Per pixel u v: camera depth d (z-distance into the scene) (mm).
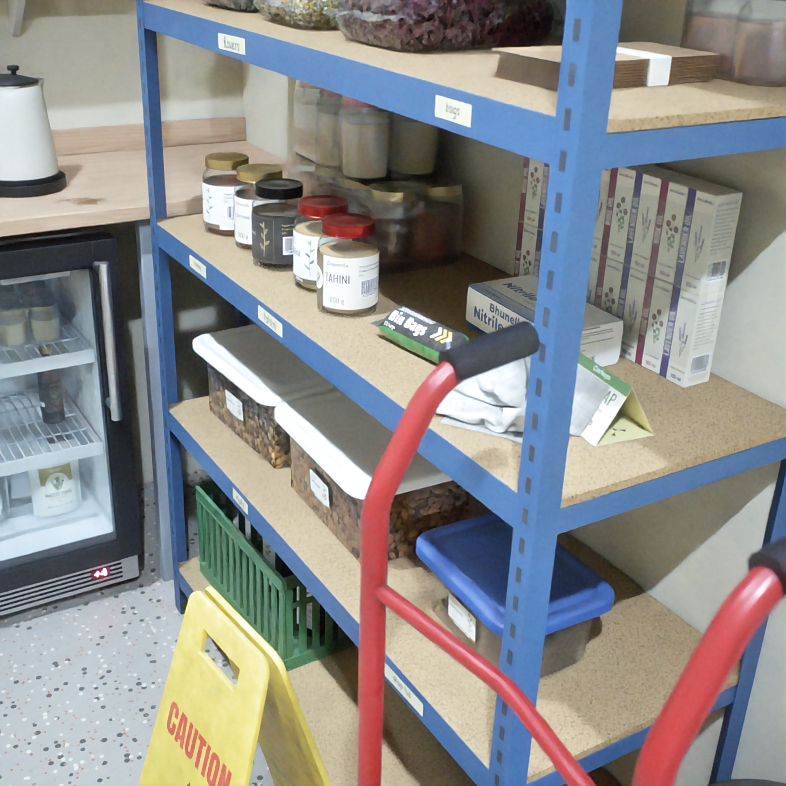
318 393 1893
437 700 1398
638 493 1176
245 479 1910
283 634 1989
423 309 1614
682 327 1362
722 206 1283
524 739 1240
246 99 2595
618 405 1215
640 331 1431
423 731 1899
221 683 1393
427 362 1428
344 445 1702
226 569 2182
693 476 1219
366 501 912
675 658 1495
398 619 1553
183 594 2396
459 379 894
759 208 1319
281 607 1966
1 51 2279
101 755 1977
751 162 1316
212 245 1871
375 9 1329
